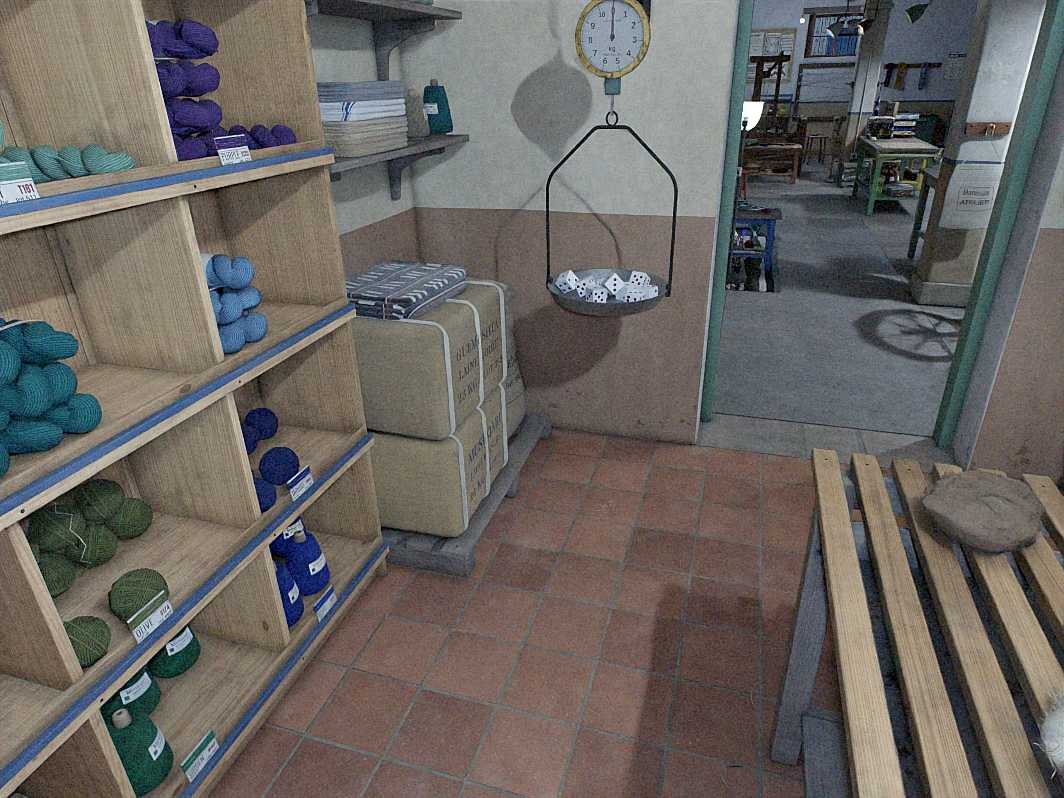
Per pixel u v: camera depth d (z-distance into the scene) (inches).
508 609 82.46
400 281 85.46
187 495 63.50
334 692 71.89
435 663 75.16
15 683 47.26
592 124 100.64
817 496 47.23
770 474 108.69
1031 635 34.90
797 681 58.76
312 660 75.93
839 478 48.66
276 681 65.71
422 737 66.70
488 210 111.10
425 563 88.94
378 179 102.46
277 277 73.34
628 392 117.39
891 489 49.99
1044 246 90.27
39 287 53.94
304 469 67.72
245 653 69.79
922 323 171.10
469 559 87.68
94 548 57.03
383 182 103.95
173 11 63.29
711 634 78.06
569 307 86.21
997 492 41.78
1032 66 92.68
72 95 48.68
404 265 93.13
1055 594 37.55
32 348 43.45
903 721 38.47
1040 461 101.86
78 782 52.00
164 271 52.98
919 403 130.47
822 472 49.43
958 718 38.57
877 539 42.27
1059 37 88.02
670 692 70.86
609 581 86.64
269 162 56.68
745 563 89.21
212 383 53.34
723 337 165.15
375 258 104.11
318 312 67.17
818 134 457.23
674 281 106.86
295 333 64.00
